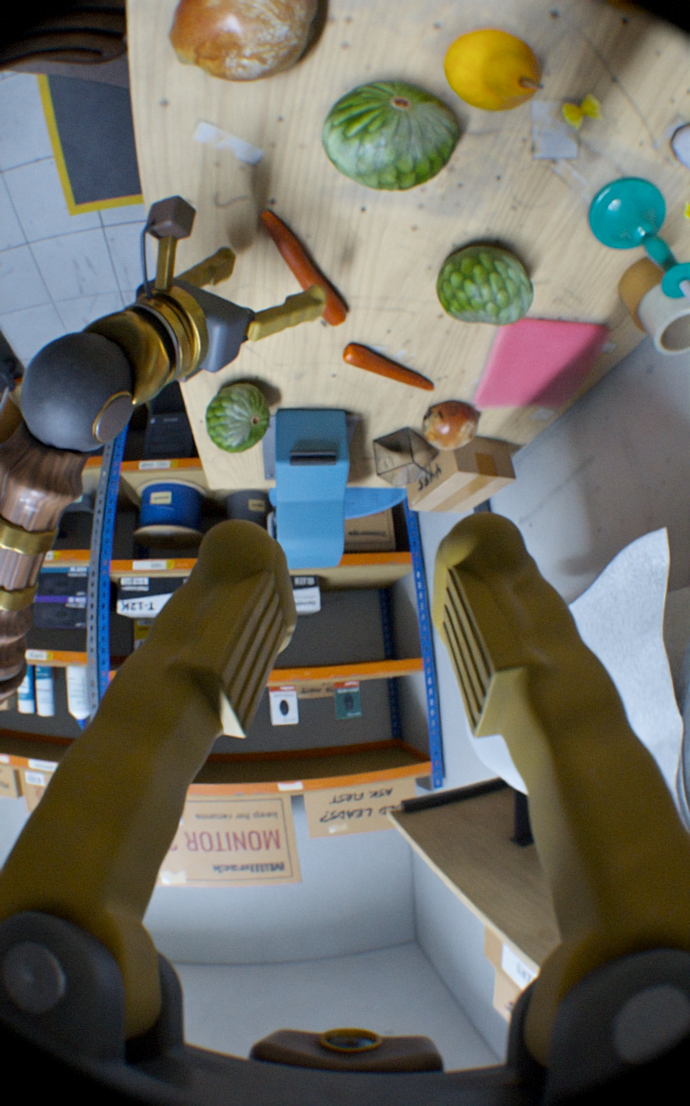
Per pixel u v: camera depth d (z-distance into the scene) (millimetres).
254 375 545
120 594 1240
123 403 189
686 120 138
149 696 57
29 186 605
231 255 301
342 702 1300
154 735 52
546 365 539
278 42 113
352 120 166
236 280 375
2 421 1335
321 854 1476
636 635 225
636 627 226
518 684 57
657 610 211
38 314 1096
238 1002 891
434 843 580
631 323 439
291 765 1470
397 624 1802
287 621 94
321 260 364
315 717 1677
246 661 71
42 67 251
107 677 1115
